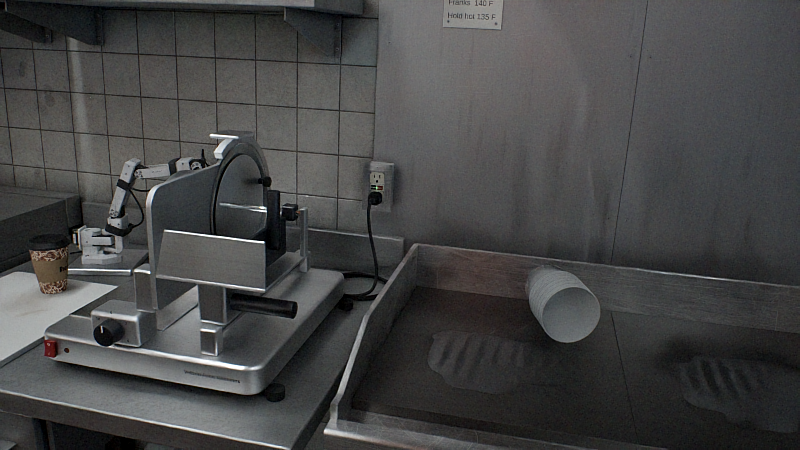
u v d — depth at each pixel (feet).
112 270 4.927
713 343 4.143
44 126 5.679
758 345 4.140
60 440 3.513
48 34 5.401
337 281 4.463
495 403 3.341
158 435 3.151
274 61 5.046
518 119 4.738
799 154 4.373
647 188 4.663
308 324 3.915
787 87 4.280
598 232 4.827
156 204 3.218
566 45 4.527
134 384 3.459
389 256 5.178
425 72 4.797
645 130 4.560
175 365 3.338
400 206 5.121
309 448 5.965
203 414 3.225
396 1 4.705
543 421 3.199
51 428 3.441
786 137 4.364
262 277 3.126
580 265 4.568
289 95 5.093
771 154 4.414
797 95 4.279
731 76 4.341
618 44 4.449
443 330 4.156
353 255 5.246
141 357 3.375
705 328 4.365
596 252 4.871
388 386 3.455
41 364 3.602
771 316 4.364
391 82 4.873
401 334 4.071
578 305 4.649
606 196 4.744
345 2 4.347
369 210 4.762
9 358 3.599
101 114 5.516
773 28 4.205
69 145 5.672
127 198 5.075
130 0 4.044
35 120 5.683
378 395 3.363
